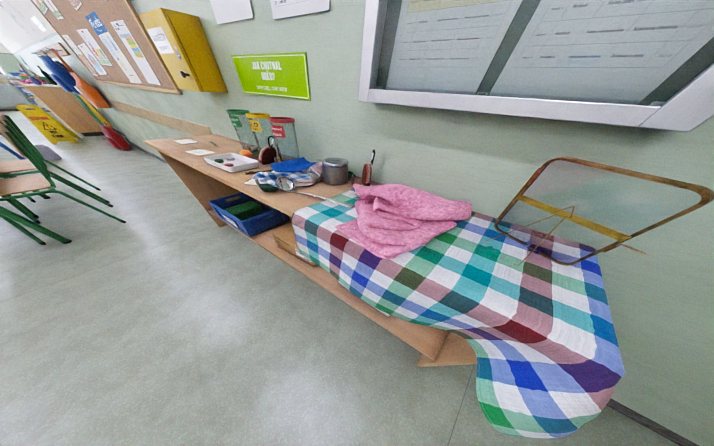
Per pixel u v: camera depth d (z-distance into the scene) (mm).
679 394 554
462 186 521
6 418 637
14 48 3828
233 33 622
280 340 876
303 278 1166
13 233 1347
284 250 1084
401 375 793
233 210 1259
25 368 745
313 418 676
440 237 434
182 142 956
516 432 328
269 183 596
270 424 658
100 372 748
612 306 501
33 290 1009
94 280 1077
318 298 1061
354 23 424
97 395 694
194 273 1153
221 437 628
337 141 667
